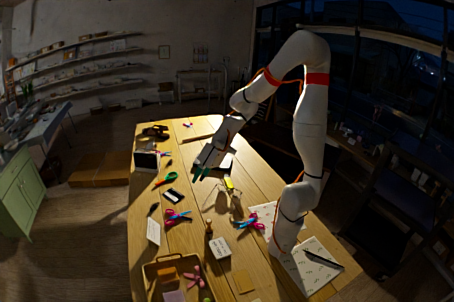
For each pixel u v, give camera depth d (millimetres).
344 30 2251
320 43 371
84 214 1502
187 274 560
